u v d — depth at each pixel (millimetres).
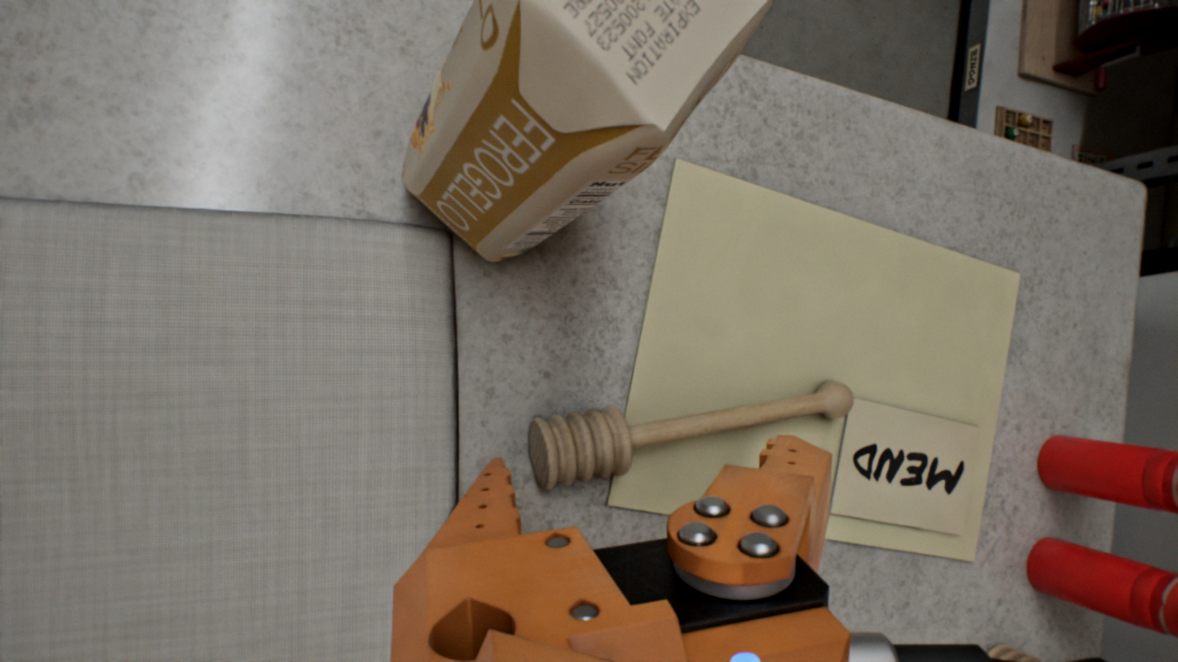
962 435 264
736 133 236
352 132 197
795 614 109
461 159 151
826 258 246
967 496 264
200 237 181
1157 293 339
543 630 100
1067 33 1295
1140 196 298
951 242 265
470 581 112
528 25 108
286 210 191
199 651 180
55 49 174
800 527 120
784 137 242
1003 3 1266
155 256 177
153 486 176
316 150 194
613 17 110
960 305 265
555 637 98
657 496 225
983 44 1256
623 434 201
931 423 259
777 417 228
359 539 194
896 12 1314
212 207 185
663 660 98
